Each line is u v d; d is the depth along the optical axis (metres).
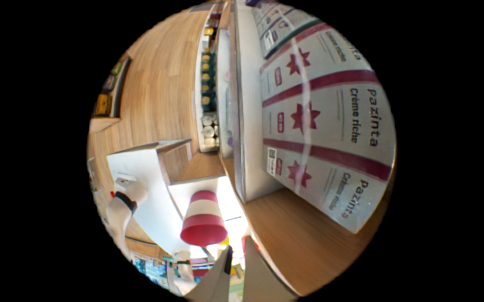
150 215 0.299
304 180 0.065
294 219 0.095
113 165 0.171
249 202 0.137
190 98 0.837
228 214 0.309
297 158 0.070
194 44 0.592
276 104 0.082
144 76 0.488
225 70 0.293
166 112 0.771
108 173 0.444
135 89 0.487
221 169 0.319
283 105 0.074
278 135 0.089
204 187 0.247
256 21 0.054
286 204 0.124
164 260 0.731
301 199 0.128
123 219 0.093
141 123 0.663
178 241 0.402
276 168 0.100
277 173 0.100
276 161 0.099
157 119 0.745
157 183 0.299
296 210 0.109
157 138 0.796
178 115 0.837
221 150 0.377
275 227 0.089
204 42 0.303
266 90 0.091
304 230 0.075
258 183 0.136
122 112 0.475
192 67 0.722
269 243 0.070
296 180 0.073
